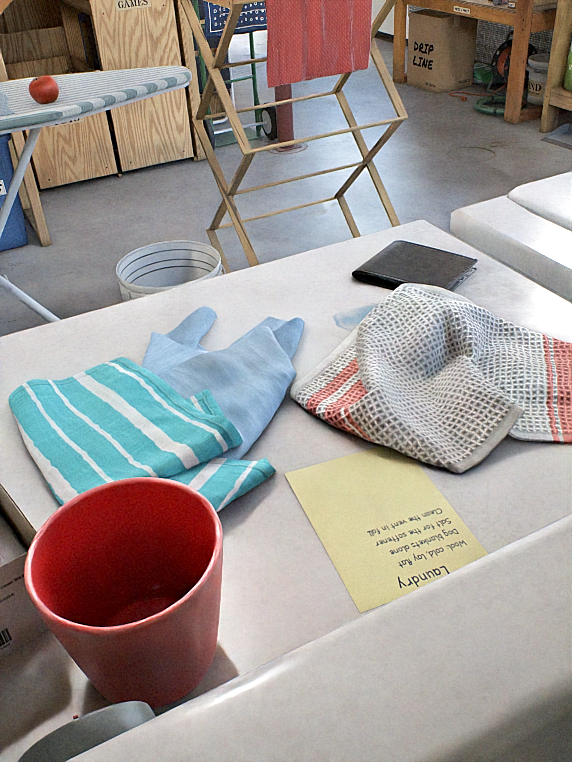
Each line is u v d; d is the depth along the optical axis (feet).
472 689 0.855
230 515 1.784
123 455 1.913
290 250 9.833
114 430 1.998
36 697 1.419
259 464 1.846
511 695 0.847
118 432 1.989
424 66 15.666
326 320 2.500
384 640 0.914
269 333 2.333
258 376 2.134
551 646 0.895
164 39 11.628
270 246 9.966
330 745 0.811
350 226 8.147
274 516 1.773
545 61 14.189
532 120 13.795
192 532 1.442
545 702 0.844
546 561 1.000
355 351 2.317
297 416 2.083
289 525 1.747
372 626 0.932
